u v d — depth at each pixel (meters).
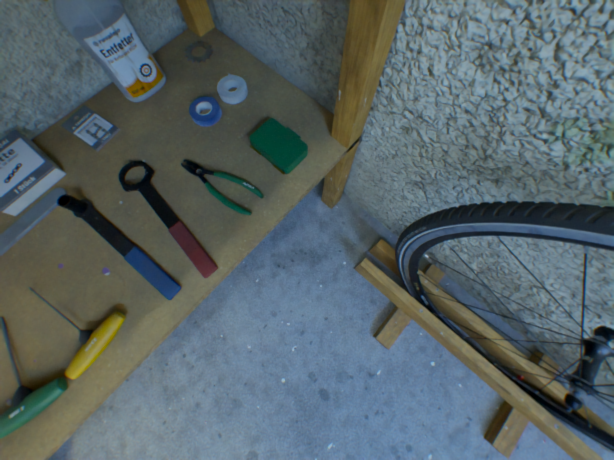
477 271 0.654
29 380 0.402
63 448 0.665
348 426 0.680
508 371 0.662
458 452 0.664
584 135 0.299
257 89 0.566
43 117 0.551
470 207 0.349
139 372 0.716
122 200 0.490
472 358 0.614
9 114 0.509
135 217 0.480
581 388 0.397
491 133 0.373
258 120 0.542
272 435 0.674
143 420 0.683
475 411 0.690
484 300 0.747
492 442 0.643
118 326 0.410
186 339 0.741
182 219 0.479
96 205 0.487
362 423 0.682
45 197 0.483
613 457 0.661
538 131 0.326
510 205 0.304
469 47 0.315
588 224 0.248
